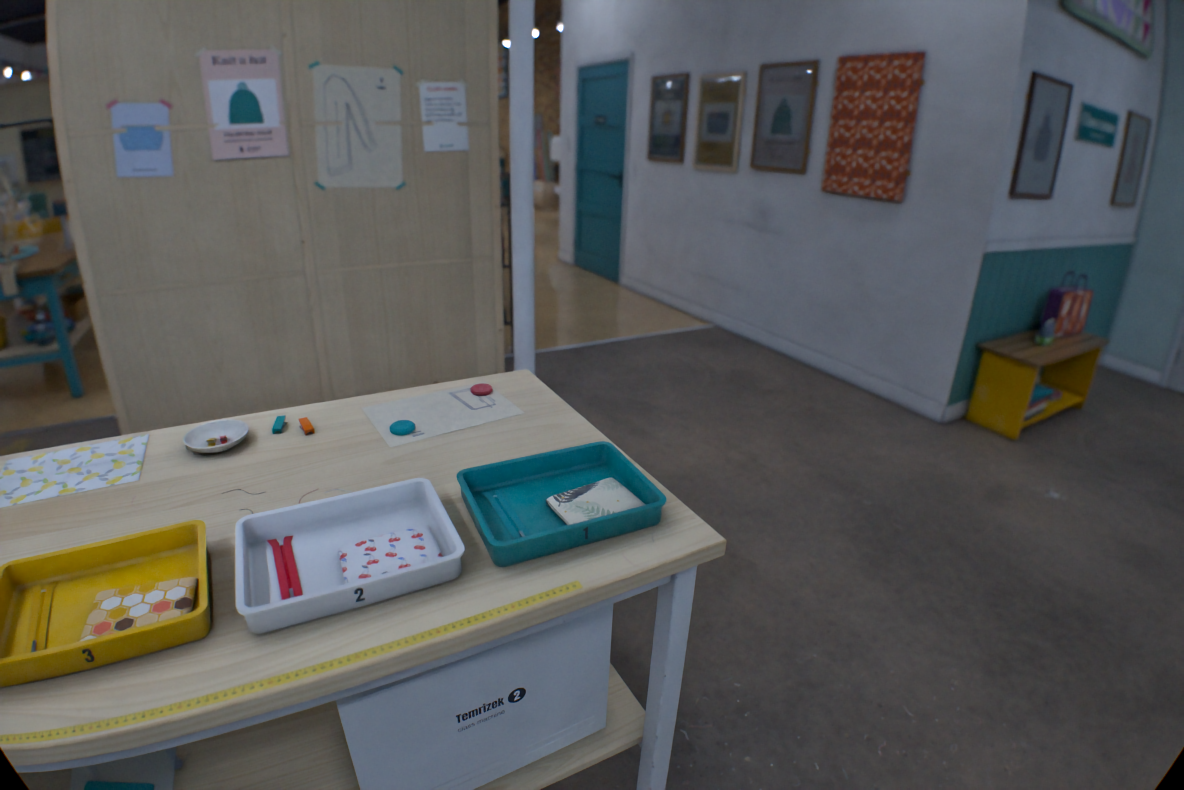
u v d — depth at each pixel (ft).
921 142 9.885
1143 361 12.760
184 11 6.686
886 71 10.082
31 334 10.125
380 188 8.620
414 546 2.808
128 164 6.967
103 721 1.840
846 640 5.724
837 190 11.499
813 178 12.095
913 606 6.153
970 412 10.468
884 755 4.527
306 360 8.942
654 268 17.649
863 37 10.453
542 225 31.639
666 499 3.347
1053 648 5.498
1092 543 7.092
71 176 6.678
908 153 10.064
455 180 9.101
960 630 5.804
